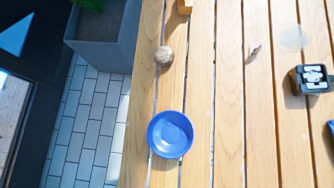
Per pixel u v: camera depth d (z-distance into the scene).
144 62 0.404
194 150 0.350
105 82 1.187
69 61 1.228
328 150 0.329
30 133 0.965
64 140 1.115
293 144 0.337
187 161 0.346
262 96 0.364
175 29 0.418
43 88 1.024
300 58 0.376
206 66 0.389
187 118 0.337
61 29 1.144
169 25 0.422
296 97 0.357
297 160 0.330
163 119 0.357
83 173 1.056
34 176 1.020
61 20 1.136
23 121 0.933
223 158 0.341
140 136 0.365
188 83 0.383
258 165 0.333
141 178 0.345
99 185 1.032
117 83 1.178
